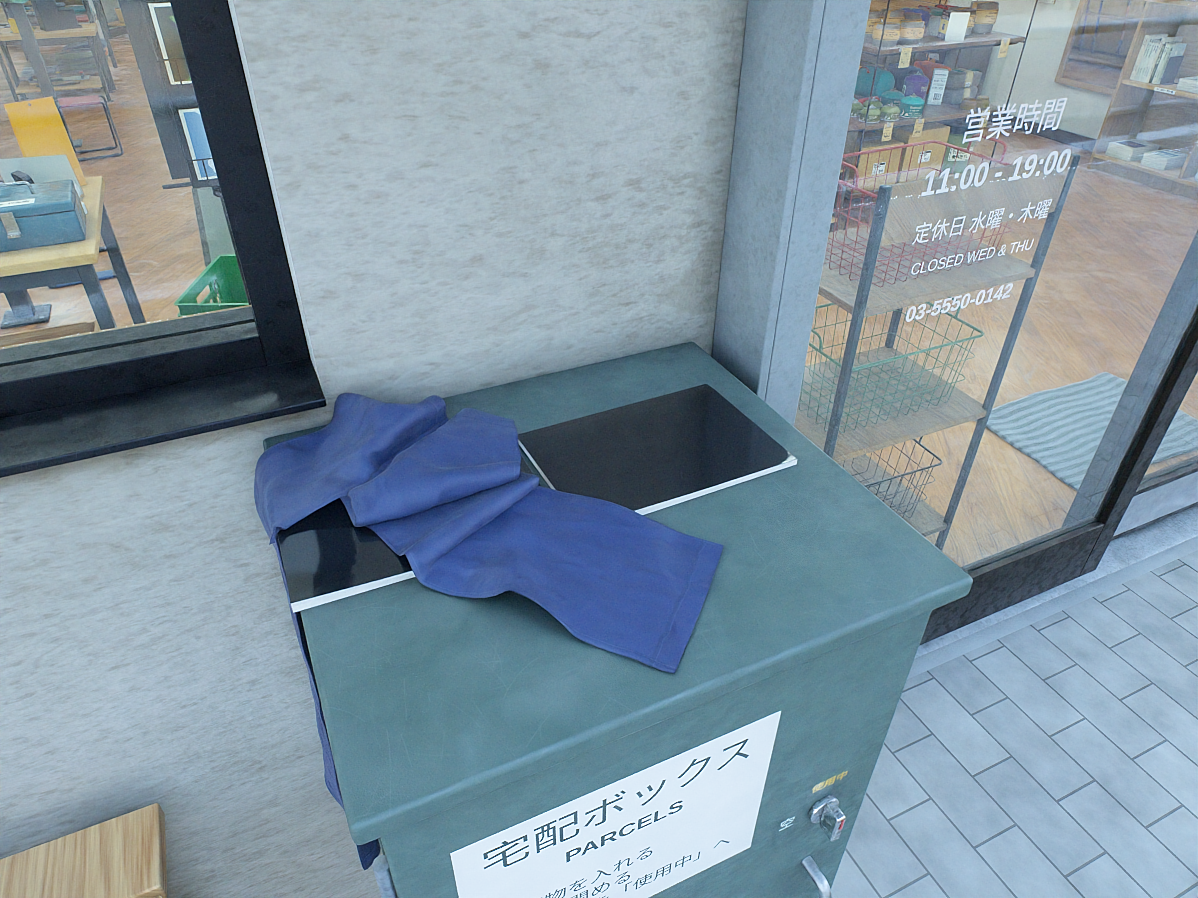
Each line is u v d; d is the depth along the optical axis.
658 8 0.690
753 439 0.733
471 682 0.519
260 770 0.983
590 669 0.528
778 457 0.711
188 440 0.718
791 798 0.708
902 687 0.683
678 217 0.812
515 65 0.665
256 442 0.747
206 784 0.956
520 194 0.727
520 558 0.597
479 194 0.711
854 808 0.788
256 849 1.059
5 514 0.683
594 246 0.789
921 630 0.639
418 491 0.630
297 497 0.651
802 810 0.734
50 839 0.898
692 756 0.588
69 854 0.847
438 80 0.645
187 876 1.030
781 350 0.843
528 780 0.513
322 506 0.634
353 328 0.727
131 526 0.738
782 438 0.745
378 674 0.524
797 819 0.740
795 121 0.700
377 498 0.628
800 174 0.731
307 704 0.957
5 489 0.672
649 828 0.621
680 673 0.526
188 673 0.857
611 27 0.682
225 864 1.049
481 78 0.659
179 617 0.814
